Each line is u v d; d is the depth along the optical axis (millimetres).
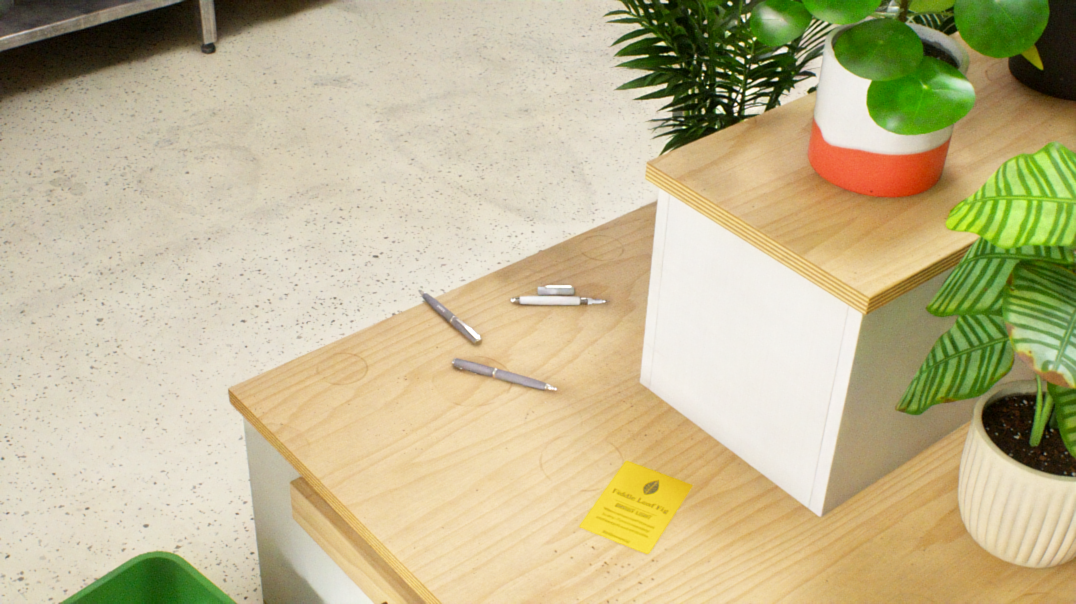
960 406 1754
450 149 3182
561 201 3027
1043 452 1541
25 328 2624
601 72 3497
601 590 1551
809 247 1515
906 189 1585
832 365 1543
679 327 1727
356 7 3740
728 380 1691
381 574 1612
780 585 1565
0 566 2163
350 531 1663
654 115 3335
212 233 2888
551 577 1563
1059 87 1787
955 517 1658
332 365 1840
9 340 2594
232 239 2874
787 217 1560
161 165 3088
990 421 1584
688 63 1870
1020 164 1442
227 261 2813
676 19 1864
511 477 1686
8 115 3236
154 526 2239
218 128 3221
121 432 2409
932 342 1619
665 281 1717
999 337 1478
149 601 1854
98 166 3076
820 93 1590
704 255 1643
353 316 2685
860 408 1582
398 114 3299
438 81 3432
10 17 3224
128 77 3396
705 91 1809
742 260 1596
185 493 2299
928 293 1555
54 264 2786
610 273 2023
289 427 1743
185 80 3394
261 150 3151
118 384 2507
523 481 1681
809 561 1595
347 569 1680
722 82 1759
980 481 1560
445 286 2771
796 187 1610
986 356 1470
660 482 1687
